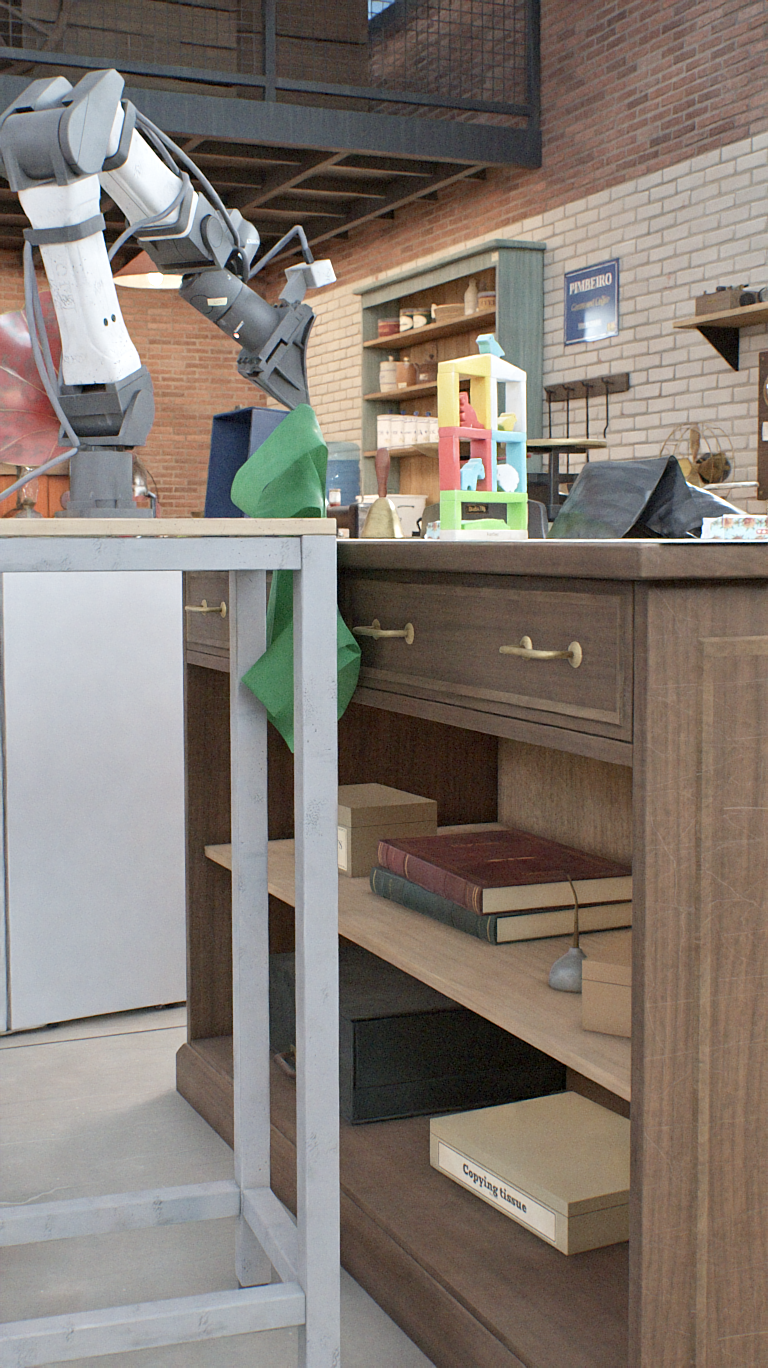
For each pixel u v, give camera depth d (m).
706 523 1.566
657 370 6.169
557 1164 1.928
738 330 5.692
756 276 5.601
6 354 4.187
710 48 5.805
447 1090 2.271
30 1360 1.549
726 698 1.397
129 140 1.648
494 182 7.314
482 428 1.739
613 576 1.364
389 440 8.078
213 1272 1.984
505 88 7.188
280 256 9.105
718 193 5.786
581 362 6.671
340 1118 2.252
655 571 1.332
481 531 1.738
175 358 9.865
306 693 1.587
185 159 1.704
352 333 8.840
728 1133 1.427
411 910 2.138
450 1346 1.722
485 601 1.627
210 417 9.975
